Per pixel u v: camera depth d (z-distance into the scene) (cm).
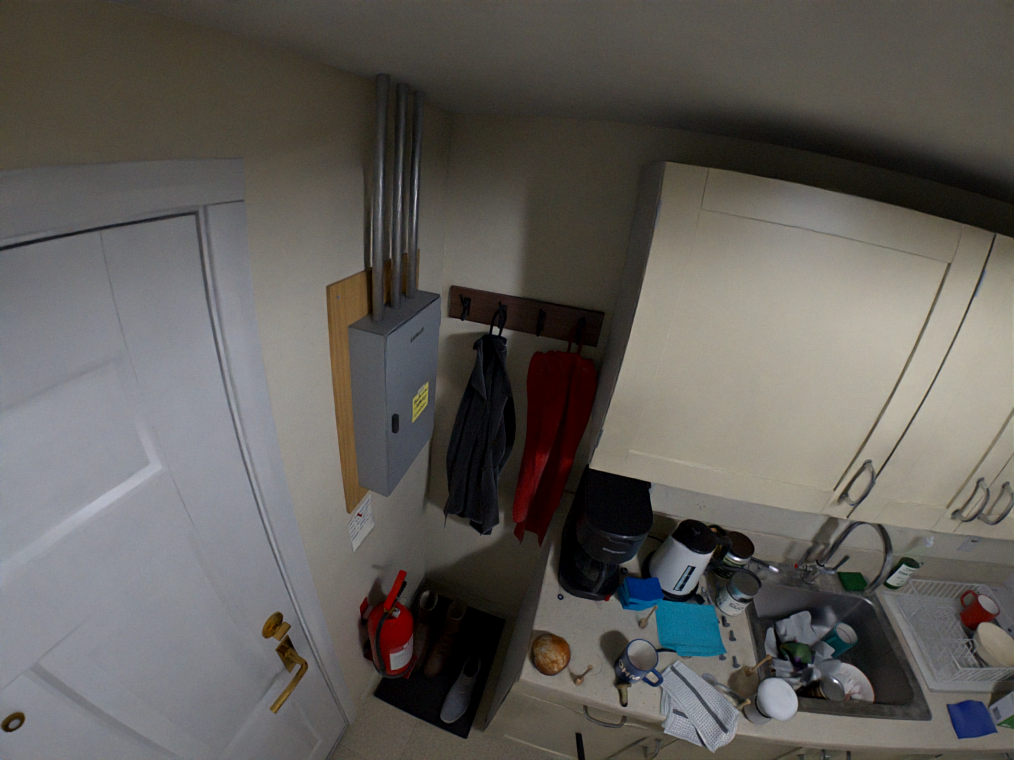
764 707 48.4
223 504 45.8
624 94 53.7
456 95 70.6
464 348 116.3
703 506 100.6
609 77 45.7
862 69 22.5
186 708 38.8
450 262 109.1
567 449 104.9
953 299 38.7
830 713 47.4
